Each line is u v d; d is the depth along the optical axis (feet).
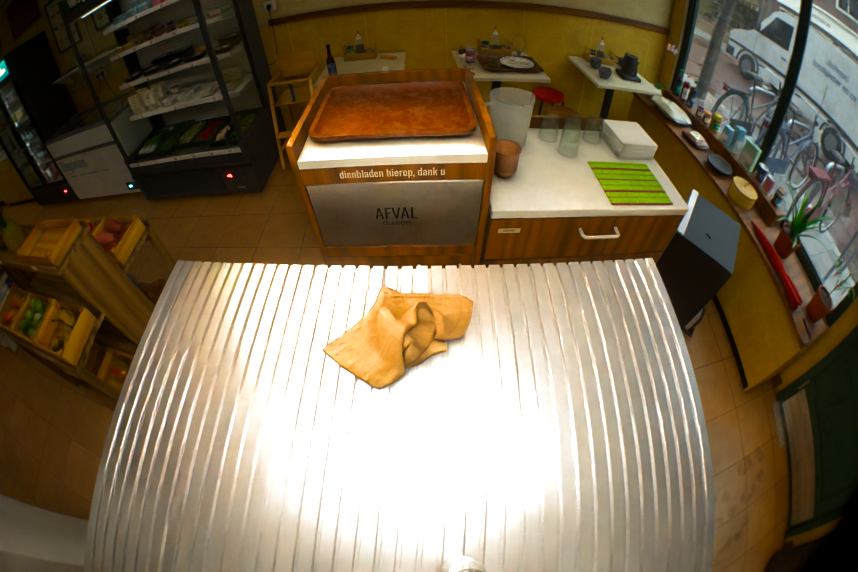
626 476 1.339
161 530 1.285
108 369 4.447
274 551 1.293
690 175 5.403
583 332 2.109
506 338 2.184
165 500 1.457
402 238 3.257
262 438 1.868
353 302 2.531
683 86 5.941
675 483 1.164
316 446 1.795
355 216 3.082
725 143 4.780
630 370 1.828
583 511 1.265
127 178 8.563
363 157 2.606
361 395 2.021
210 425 1.888
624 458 1.430
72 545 1.627
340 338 2.319
